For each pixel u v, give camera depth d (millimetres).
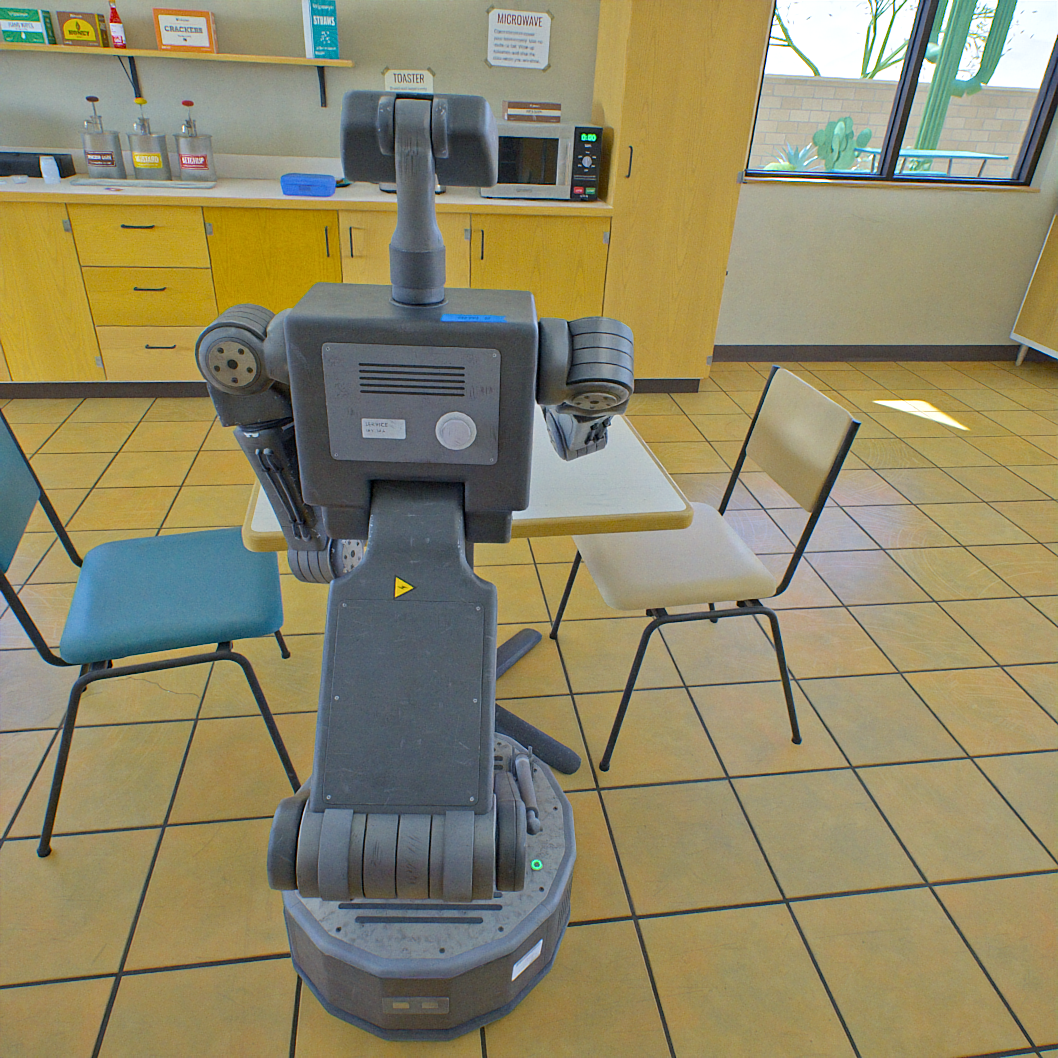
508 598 2380
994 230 4325
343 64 3293
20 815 1631
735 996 1375
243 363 927
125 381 3511
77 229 3160
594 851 1619
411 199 841
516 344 864
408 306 896
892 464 3361
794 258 4242
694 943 1457
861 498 3069
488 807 891
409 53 3511
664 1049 1295
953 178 4260
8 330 3315
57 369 3424
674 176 3388
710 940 1463
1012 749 1927
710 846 1643
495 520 989
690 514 1348
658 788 1770
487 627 947
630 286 3603
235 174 3637
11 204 3083
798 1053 1299
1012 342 4696
